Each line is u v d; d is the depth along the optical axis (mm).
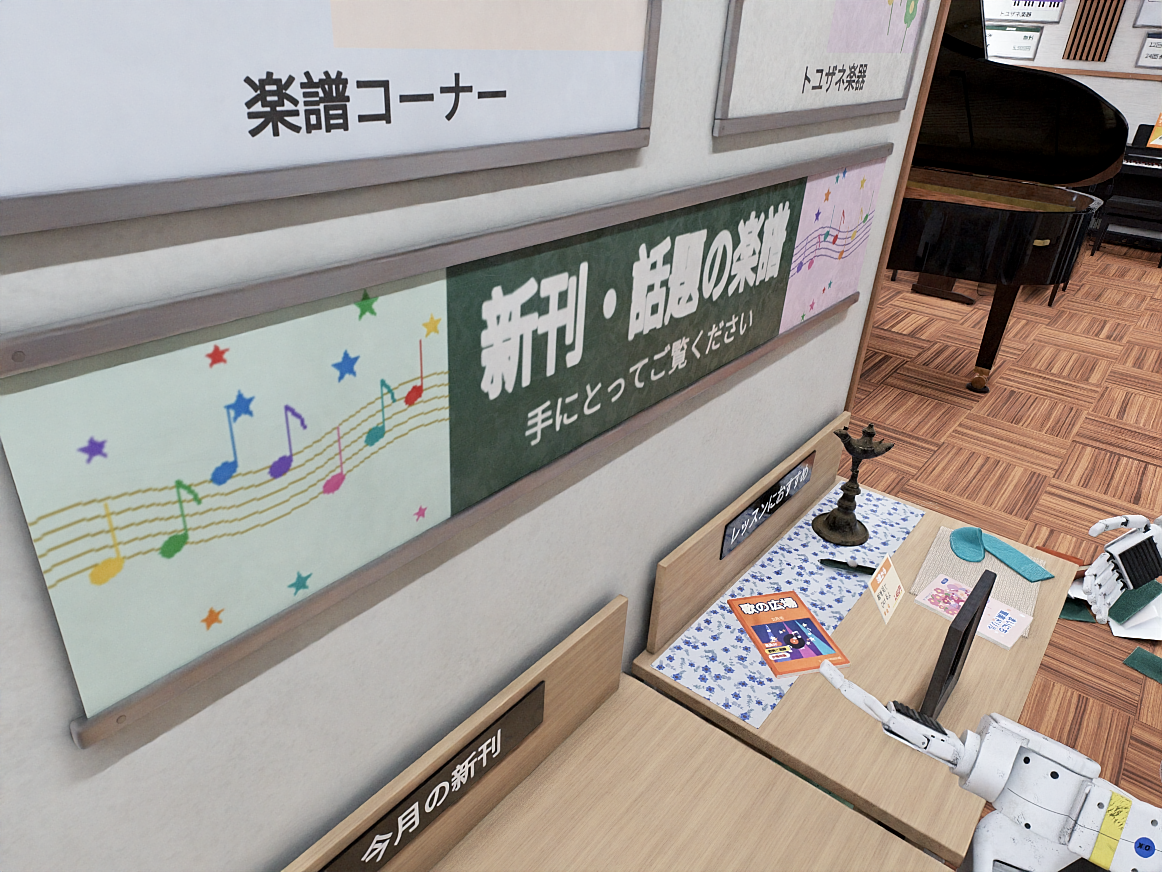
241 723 775
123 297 558
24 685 594
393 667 933
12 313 508
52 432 542
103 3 488
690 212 1105
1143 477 3466
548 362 960
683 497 1431
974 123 3864
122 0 496
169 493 624
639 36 900
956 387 4239
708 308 1244
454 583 973
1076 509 3196
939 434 3727
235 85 566
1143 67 7091
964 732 938
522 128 803
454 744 1030
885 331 4970
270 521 710
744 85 1116
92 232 529
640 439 1230
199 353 606
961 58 3445
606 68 874
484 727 1076
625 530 1292
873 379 4273
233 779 791
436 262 756
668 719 1343
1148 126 7038
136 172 534
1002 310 3993
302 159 625
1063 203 4047
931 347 4761
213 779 771
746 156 1199
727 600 1614
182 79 537
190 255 585
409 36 665
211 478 649
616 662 1352
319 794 903
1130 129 7296
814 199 1429
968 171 4310
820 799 1222
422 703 1003
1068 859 1405
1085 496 3292
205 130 560
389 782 974
